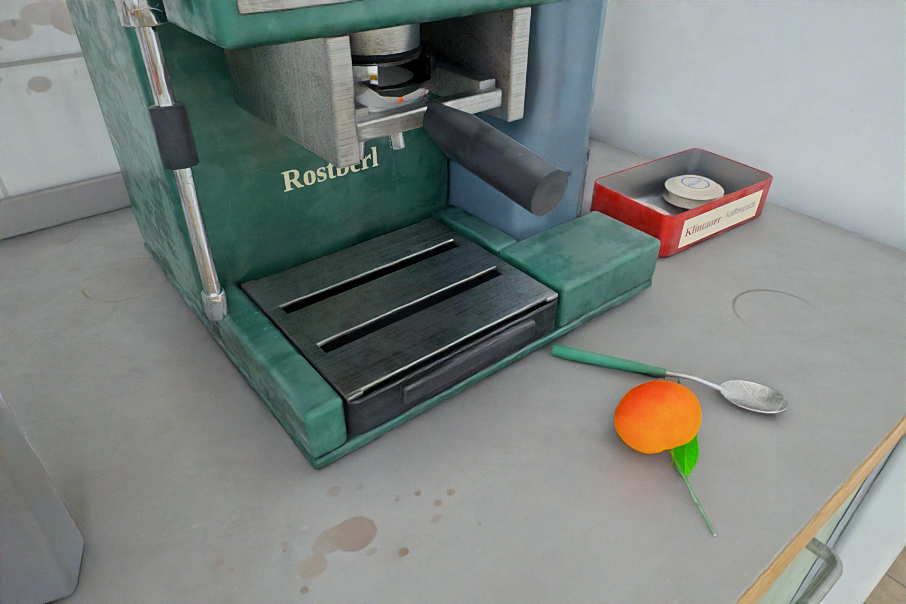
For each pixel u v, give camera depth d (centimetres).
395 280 40.9
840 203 58.3
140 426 36.3
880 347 42.6
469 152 27.4
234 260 40.0
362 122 27.9
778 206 60.5
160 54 23.9
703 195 57.6
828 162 57.8
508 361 39.2
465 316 37.6
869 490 66.9
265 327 36.0
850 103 54.6
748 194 54.7
